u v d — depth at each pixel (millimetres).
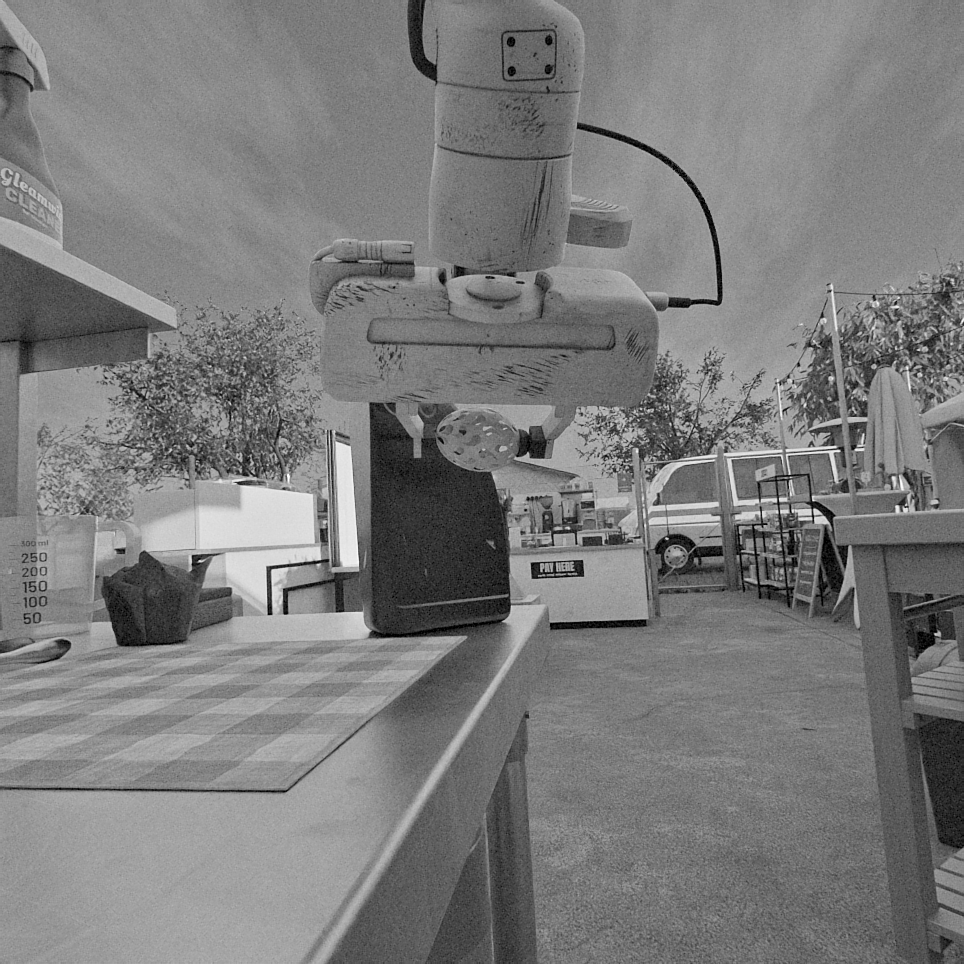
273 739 222
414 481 469
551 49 267
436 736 218
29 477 691
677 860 1714
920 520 1103
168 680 335
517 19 260
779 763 2349
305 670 342
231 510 2964
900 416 6054
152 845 149
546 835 1899
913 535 1112
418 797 168
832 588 6067
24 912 123
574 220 351
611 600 5786
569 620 5839
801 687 3375
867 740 2531
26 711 285
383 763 194
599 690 3565
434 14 284
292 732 229
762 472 6941
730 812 1977
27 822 166
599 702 3319
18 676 376
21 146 600
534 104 277
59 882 134
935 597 6491
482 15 263
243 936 112
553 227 314
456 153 295
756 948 1344
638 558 5773
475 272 391
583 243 357
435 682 300
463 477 488
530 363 369
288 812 163
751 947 1348
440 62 285
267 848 144
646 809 2033
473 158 291
